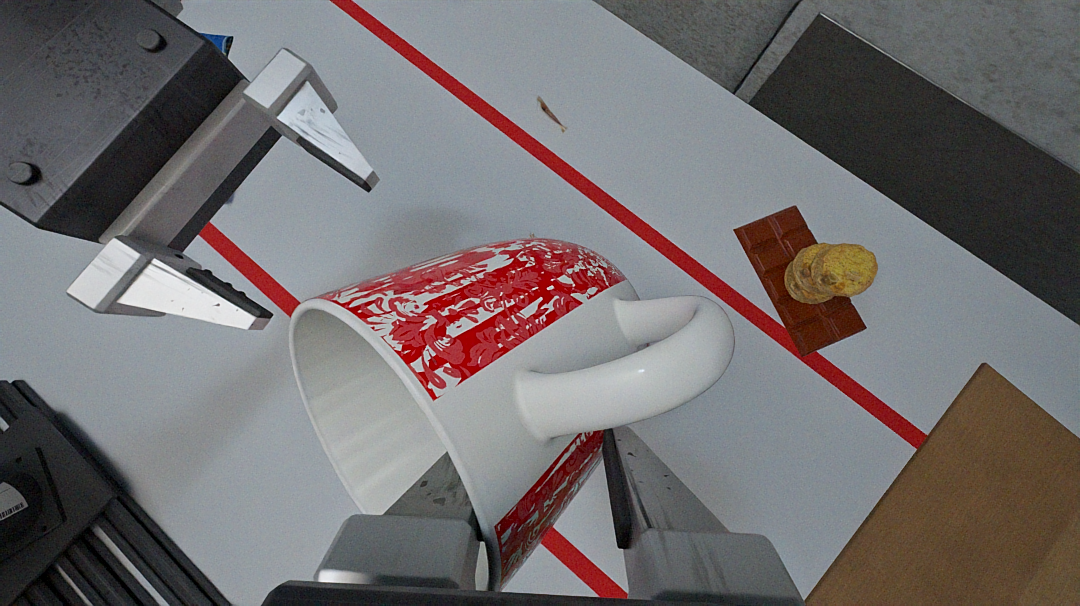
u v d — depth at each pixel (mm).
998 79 449
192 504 370
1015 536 360
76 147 101
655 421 385
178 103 110
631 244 421
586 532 365
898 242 421
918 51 477
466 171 439
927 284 412
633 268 416
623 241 422
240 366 396
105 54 105
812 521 366
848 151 632
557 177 437
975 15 422
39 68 102
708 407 387
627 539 74
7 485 328
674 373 61
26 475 345
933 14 442
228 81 119
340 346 119
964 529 361
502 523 69
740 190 434
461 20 480
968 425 379
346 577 55
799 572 358
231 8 484
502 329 82
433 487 74
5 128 100
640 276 414
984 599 349
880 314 406
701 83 461
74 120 102
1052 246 545
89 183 103
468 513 68
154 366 396
